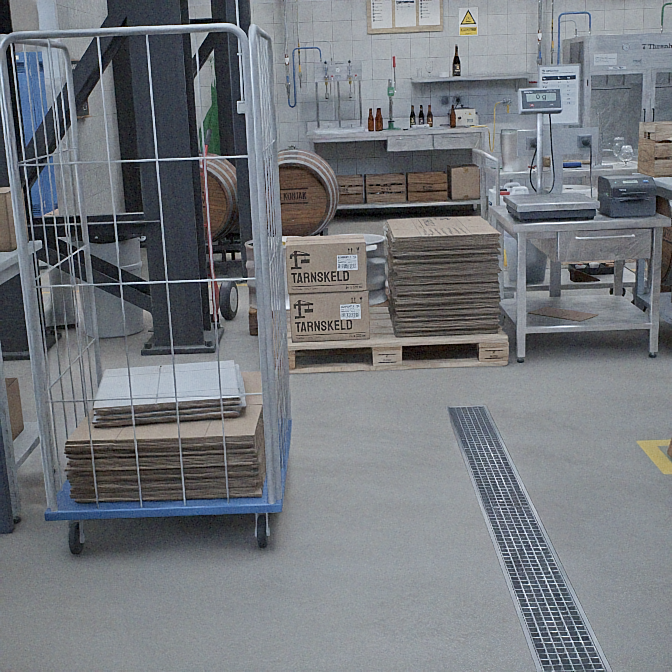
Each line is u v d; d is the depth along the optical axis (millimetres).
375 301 5766
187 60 5429
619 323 4976
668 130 5144
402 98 10495
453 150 10628
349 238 5016
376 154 10636
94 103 8074
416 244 4892
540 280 5985
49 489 3014
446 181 10192
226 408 3176
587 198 4968
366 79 10447
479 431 4081
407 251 4911
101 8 8450
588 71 9340
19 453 3448
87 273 3633
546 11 10287
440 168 10674
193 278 5396
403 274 4920
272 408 2982
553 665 2441
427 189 10210
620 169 5642
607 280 5909
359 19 10301
